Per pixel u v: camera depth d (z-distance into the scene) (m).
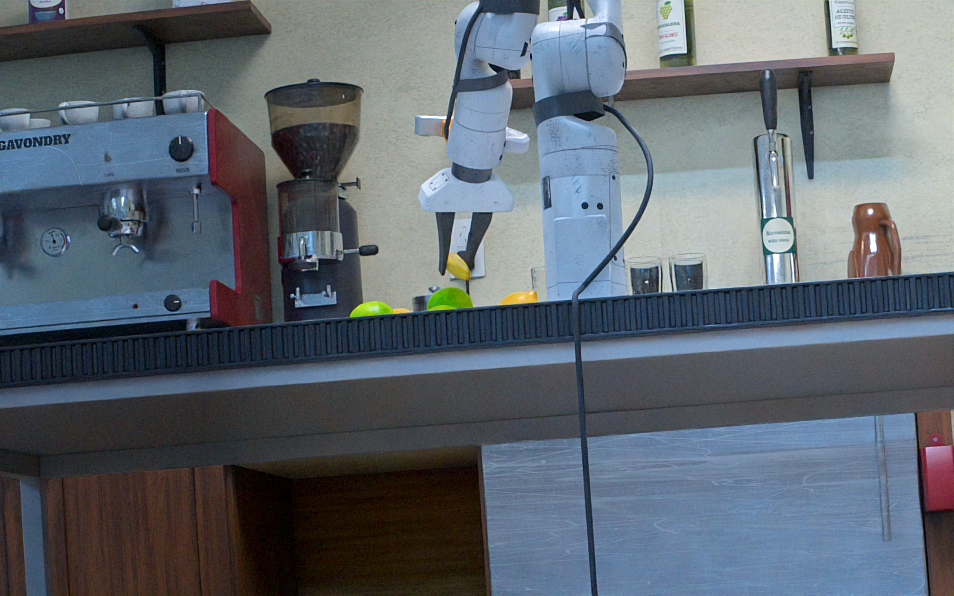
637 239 4.880
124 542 4.212
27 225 4.500
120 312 4.251
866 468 4.252
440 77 4.877
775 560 4.236
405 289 4.851
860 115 4.915
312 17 4.870
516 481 4.221
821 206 4.901
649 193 2.747
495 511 4.216
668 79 4.724
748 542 4.235
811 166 4.891
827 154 4.908
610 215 2.780
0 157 4.308
